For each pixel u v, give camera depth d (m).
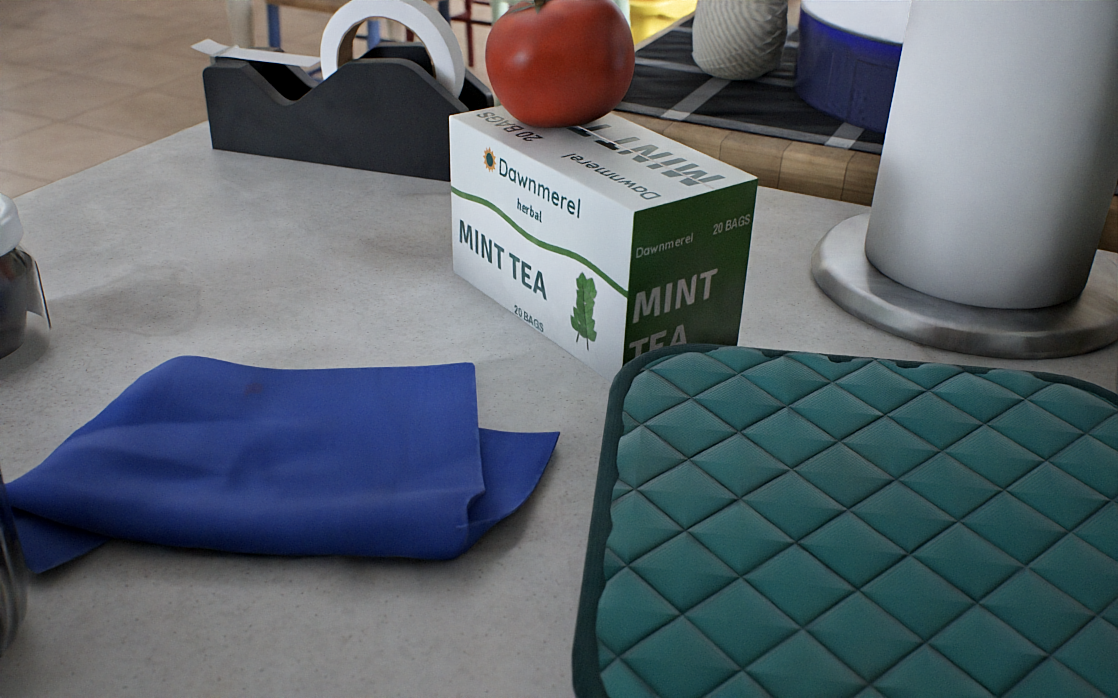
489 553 0.356
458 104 0.615
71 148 3.220
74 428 0.410
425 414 0.420
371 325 0.485
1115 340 0.491
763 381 0.400
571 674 0.313
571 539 0.363
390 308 0.499
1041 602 0.319
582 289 0.445
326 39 0.629
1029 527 0.343
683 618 0.312
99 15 4.550
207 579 0.342
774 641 0.306
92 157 3.163
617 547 0.334
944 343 0.478
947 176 0.472
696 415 0.384
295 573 0.345
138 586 0.339
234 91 0.643
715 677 0.296
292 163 0.651
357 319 0.489
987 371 0.411
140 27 4.405
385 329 0.482
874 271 0.519
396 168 0.639
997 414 0.388
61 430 0.409
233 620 0.327
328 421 0.414
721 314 0.462
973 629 0.311
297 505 0.355
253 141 0.656
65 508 0.346
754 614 0.313
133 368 0.448
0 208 0.429
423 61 0.643
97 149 3.220
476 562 0.352
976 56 0.446
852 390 0.397
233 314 0.490
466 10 3.955
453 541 0.342
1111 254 0.574
